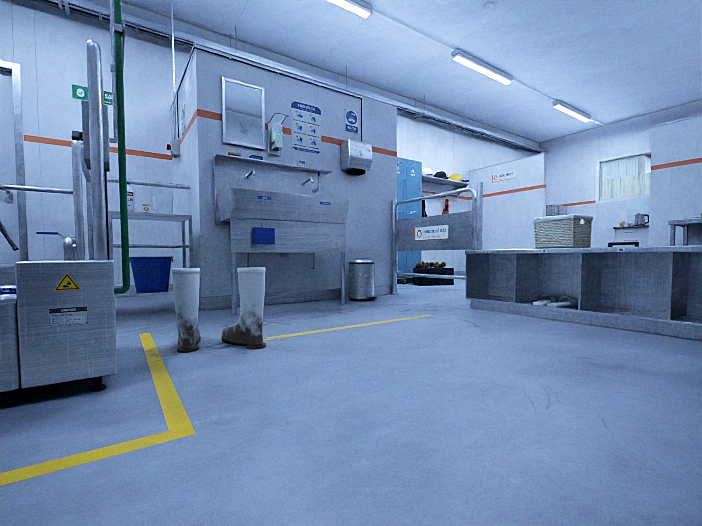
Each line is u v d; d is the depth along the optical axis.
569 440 0.760
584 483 0.616
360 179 3.453
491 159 6.966
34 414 0.900
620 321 1.894
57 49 3.213
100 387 1.067
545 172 5.461
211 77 2.644
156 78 3.669
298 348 1.541
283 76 2.966
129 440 0.771
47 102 3.188
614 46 4.283
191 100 2.762
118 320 2.252
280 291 3.020
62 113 3.251
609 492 0.592
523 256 2.397
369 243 3.543
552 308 2.157
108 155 1.228
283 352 1.478
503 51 4.386
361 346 1.569
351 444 0.751
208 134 2.647
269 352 1.479
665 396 0.991
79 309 1.005
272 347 1.560
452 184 6.200
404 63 4.653
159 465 0.678
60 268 0.978
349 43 4.208
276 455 0.711
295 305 2.902
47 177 3.207
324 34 4.033
